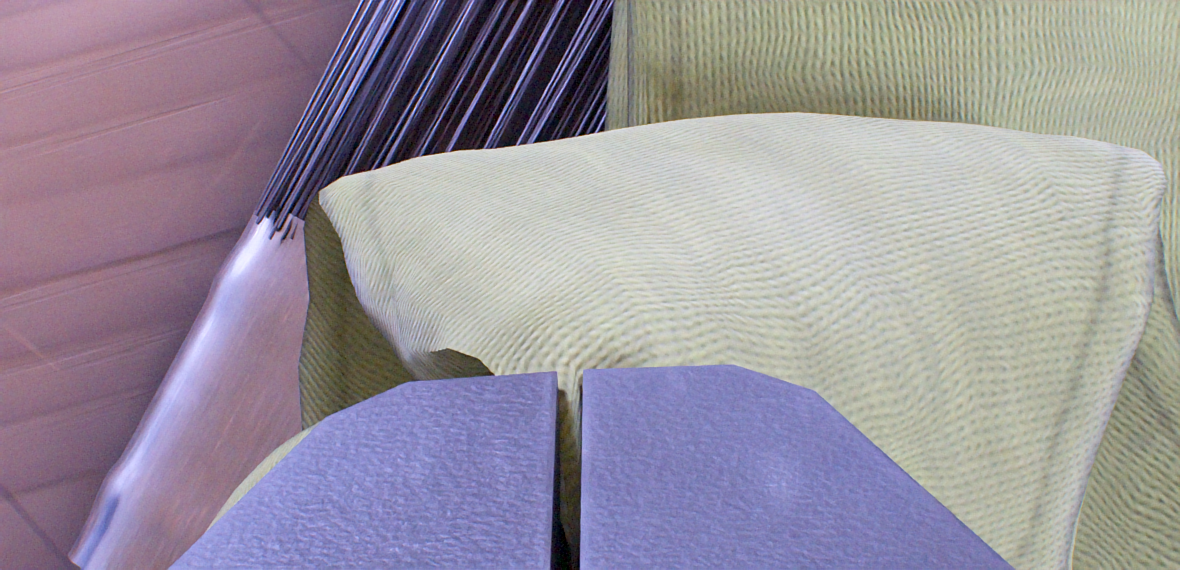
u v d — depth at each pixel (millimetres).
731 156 212
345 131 247
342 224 219
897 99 237
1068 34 241
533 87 247
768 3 237
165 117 264
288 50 264
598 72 247
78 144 264
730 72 237
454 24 249
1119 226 214
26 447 263
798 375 194
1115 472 238
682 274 193
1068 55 241
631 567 155
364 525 162
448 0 250
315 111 247
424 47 249
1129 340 211
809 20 237
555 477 170
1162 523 238
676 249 196
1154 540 238
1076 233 212
